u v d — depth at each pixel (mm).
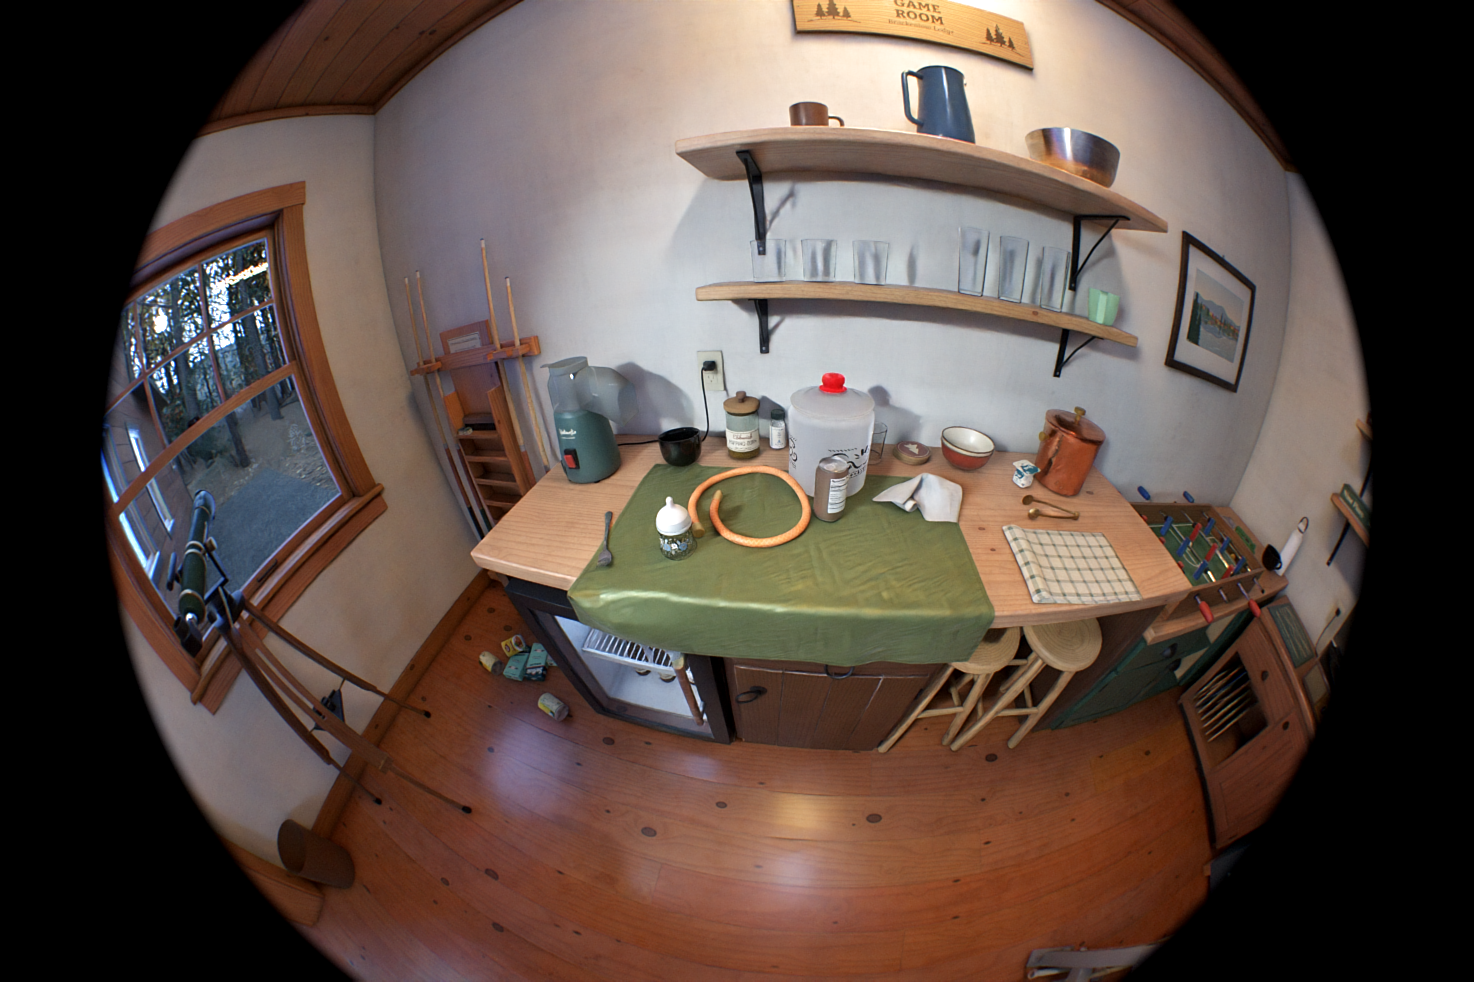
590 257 869
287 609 591
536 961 299
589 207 791
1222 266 341
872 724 797
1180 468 757
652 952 424
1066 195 425
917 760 947
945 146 413
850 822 802
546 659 1346
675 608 590
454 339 1052
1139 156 344
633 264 866
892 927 448
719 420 1069
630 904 570
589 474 884
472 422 1182
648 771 998
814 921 518
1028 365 792
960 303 604
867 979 296
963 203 631
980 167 449
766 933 496
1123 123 310
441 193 773
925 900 502
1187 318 511
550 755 1010
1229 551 504
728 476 882
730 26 472
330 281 709
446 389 1203
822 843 753
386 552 1120
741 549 680
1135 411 740
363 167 636
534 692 1238
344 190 604
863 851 706
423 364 1113
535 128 662
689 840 786
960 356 833
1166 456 761
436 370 1110
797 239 772
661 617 602
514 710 1151
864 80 515
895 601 544
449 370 1128
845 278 800
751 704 812
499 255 889
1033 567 531
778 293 678
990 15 278
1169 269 478
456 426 1190
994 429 910
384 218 818
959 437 911
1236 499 659
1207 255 364
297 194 395
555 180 752
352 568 934
